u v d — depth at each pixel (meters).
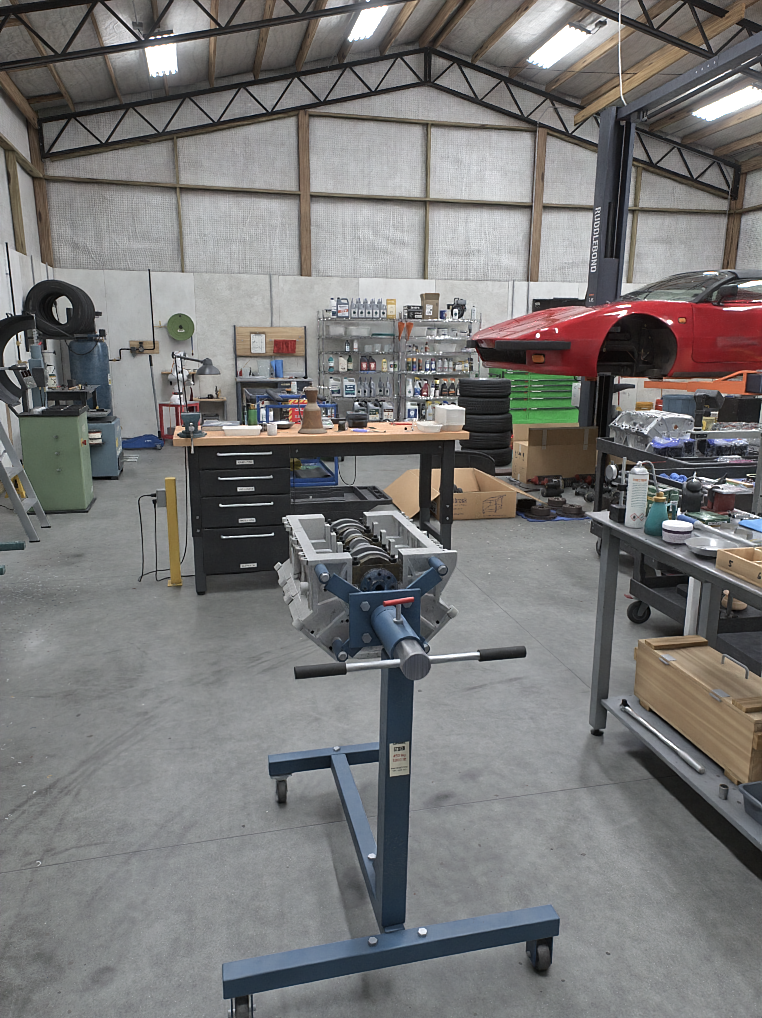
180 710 3.147
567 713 3.145
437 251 11.858
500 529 6.134
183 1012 1.767
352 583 1.837
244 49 9.735
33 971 1.881
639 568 4.057
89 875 2.201
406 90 11.240
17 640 3.859
